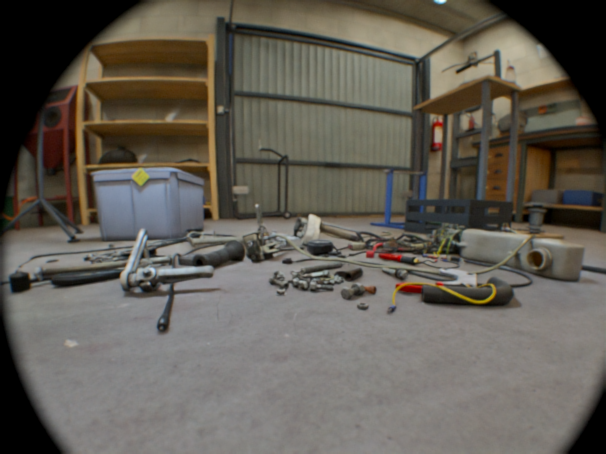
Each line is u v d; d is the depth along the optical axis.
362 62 3.192
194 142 2.782
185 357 0.242
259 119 2.984
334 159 3.341
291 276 0.527
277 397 0.193
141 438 0.148
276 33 2.835
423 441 0.151
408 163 3.666
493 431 0.154
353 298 0.403
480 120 3.474
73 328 0.286
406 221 1.432
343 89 3.195
